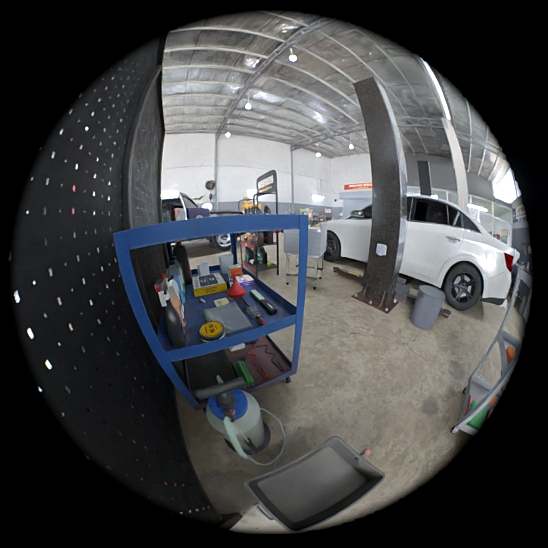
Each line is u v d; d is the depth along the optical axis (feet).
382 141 3.133
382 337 3.357
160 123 2.251
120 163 0.987
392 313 4.281
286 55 4.114
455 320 2.925
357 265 9.554
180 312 1.825
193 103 10.809
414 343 2.816
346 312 4.693
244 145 24.662
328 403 2.010
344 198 34.381
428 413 0.999
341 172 33.579
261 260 8.488
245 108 14.270
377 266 4.722
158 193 3.408
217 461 1.014
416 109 5.350
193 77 5.830
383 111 2.437
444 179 12.721
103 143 0.506
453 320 2.974
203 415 1.780
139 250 1.938
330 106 12.195
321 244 5.808
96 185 0.637
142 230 0.922
